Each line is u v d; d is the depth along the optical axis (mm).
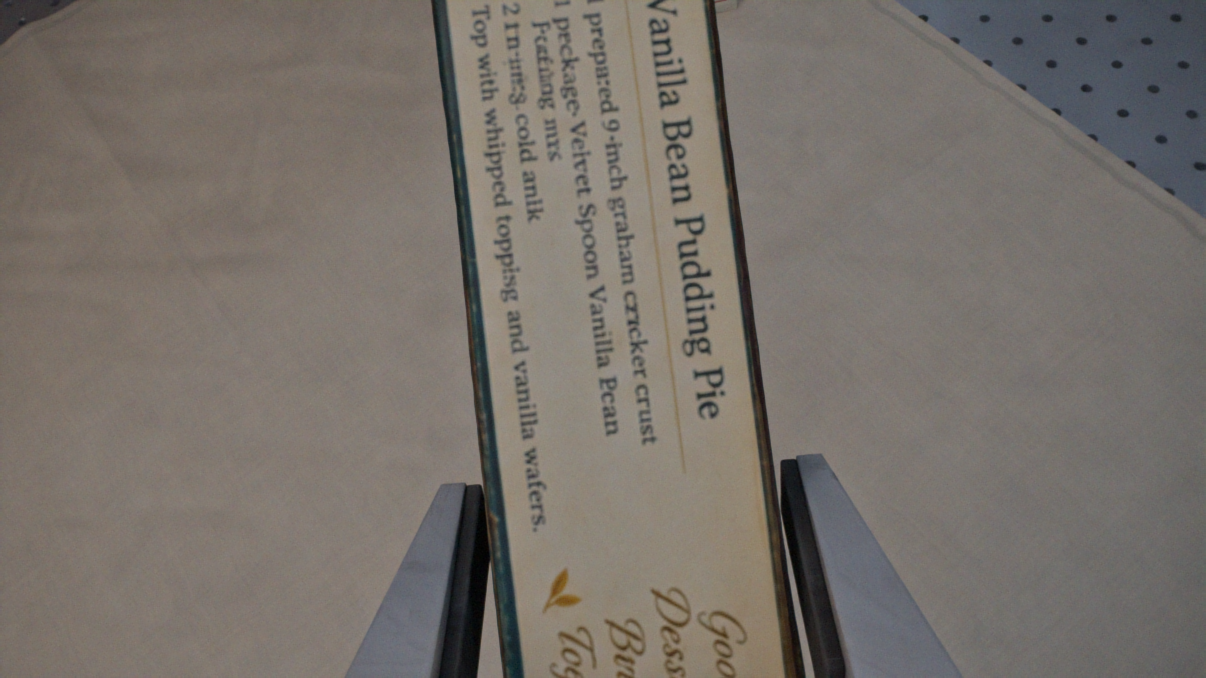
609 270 118
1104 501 475
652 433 118
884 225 557
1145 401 495
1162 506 471
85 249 616
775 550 117
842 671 105
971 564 469
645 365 118
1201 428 486
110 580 516
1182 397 494
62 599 514
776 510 117
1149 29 598
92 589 515
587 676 116
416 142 624
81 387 571
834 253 551
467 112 118
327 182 618
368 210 604
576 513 117
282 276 590
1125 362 505
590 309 118
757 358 118
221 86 665
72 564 523
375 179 615
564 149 118
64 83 679
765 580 117
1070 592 459
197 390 561
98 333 587
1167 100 574
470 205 118
